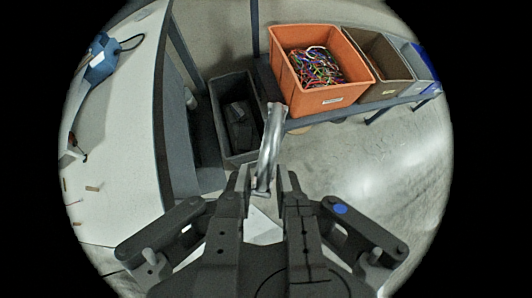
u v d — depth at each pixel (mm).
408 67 590
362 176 1092
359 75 617
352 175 1097
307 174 1110
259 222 1037
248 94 963
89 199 202
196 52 788
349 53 617
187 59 693
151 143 222
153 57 264
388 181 1073
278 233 1017
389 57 676
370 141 1150
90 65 200
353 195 1065
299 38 697
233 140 930
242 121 953
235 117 955
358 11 616
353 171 1103
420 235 920
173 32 513
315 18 705
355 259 63
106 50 209
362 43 748
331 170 1111
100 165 217
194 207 82
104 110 243
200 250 1007
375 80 578
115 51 240
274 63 740
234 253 52
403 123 1181
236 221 67
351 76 676
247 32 752
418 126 1174
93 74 222
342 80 702
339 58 707
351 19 695
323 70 686
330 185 1088
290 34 664
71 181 210
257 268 52
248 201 113
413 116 1199
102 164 217
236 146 920
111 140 226
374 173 1093
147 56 267
